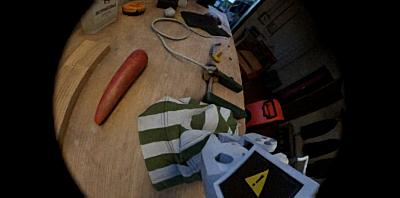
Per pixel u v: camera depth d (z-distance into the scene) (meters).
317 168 0.843
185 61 0.243
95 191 0.058
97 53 0.118
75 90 0.081
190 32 0.318
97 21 0.112
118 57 0.158
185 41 0.279
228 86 0.274
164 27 0.264
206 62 0.283
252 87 2.238
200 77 0.246
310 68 1.637
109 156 0.099
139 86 0.164
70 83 0.075
